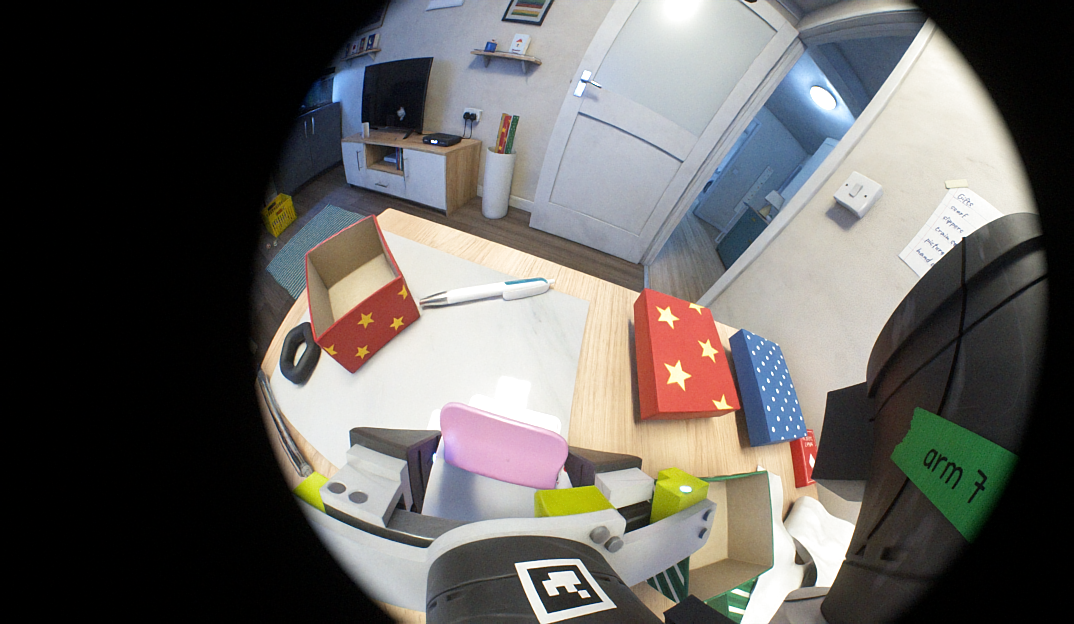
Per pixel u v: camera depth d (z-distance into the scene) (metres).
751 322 0.507
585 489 0.054
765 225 2.090
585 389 0.170
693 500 0.066
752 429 0.194
